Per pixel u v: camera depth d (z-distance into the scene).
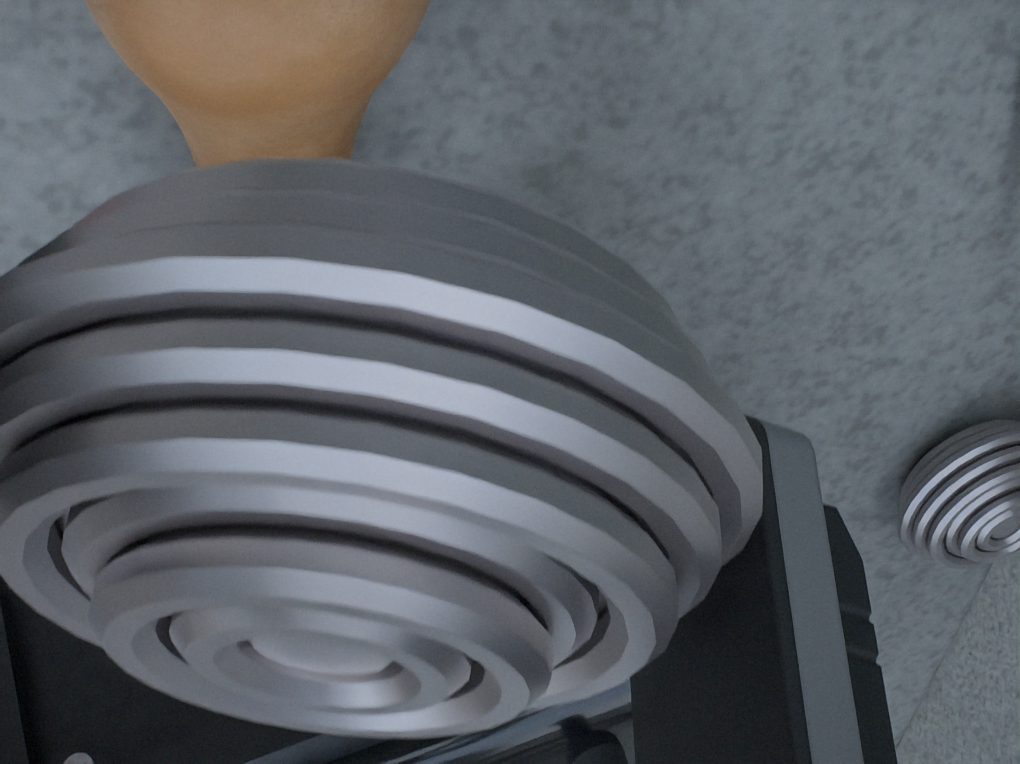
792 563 0.134
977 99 0.449
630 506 0.113
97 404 0.108
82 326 0.113
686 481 0.114
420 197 0.112
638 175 0.424
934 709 0.711
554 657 0.128
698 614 0.140
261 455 0.102
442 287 0.102
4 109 0.346
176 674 0.128
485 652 0.114
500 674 0.118
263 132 0.306
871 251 0.480
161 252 0.103
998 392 0.557
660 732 0.140
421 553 0.112
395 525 0.108
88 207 0.371
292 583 0.108
